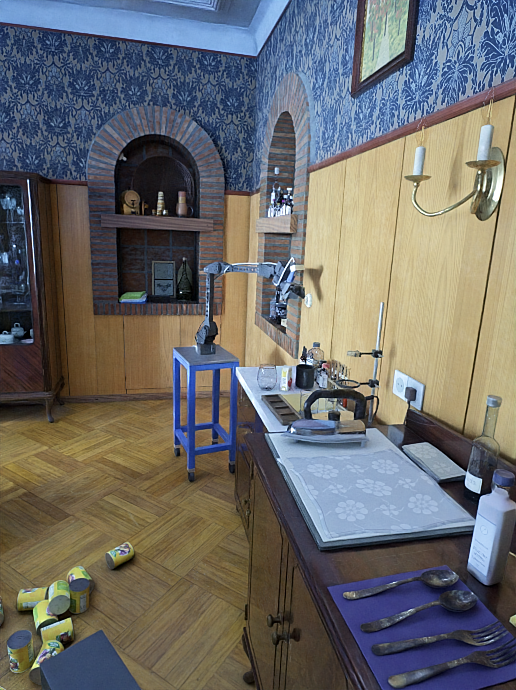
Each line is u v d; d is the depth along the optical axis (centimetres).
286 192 323.6
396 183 152.2
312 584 75.5
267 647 115.6
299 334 257.5
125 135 345.4
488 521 73.6
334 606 70.2
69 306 368.3
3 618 165.4
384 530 87.2
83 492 254.4
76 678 99.8
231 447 276.4
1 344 320.8
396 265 153.1
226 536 222.3
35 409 368.6
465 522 90.9
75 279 364.4
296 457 115.1
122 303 375.2
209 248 380.9
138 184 387.6
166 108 347.6
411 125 140.6
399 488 102.5
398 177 150.9
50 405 340.1
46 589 174.6
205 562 203.9
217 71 352.9
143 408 380.8
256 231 332.6
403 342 149.5
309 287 239.5
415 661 61.1
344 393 122.0
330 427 120.0
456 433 118.0
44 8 314.5
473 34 116.7
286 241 331.9
